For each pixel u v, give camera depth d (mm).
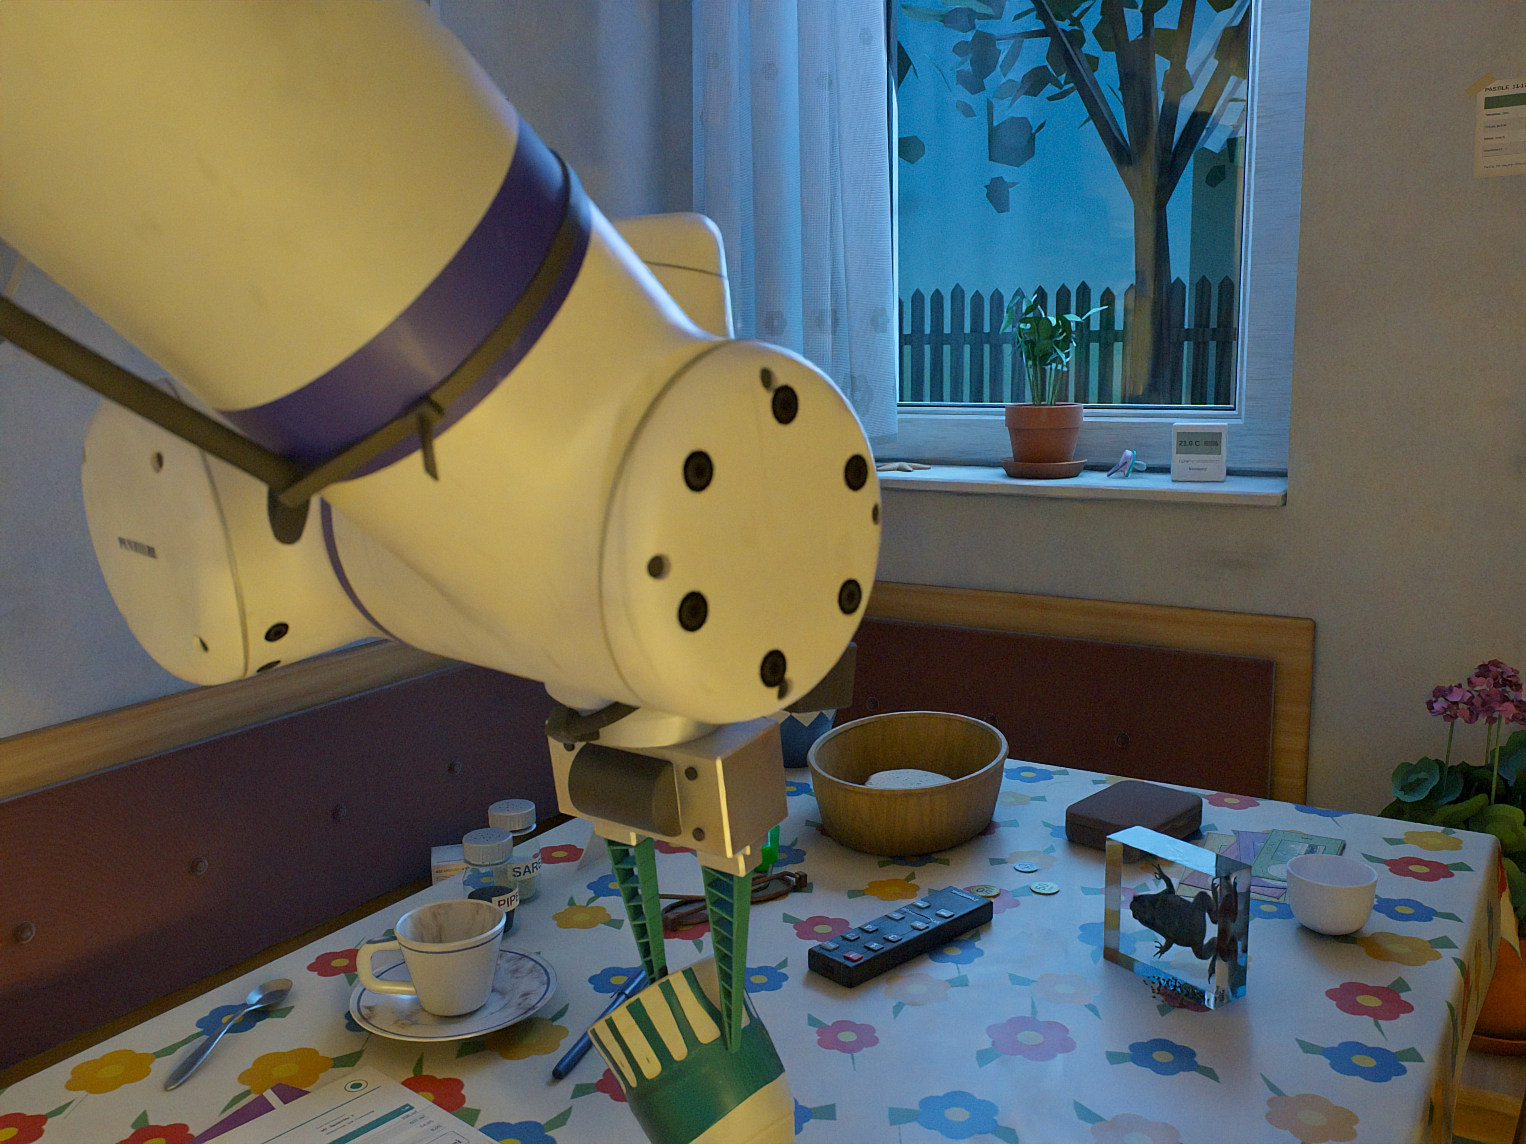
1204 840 1226
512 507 312
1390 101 1591
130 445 409
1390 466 1655
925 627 1969
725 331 537
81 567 1383
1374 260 1628
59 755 1344
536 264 293
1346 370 1664
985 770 1219
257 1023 935
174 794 1431
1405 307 1618
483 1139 790
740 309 2064
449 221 276
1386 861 1172
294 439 297
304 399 285
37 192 248
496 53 1819
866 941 1002
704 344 331
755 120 1957
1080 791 1365
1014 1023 913
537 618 340
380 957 1031
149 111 240
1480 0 1527
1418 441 1634
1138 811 1220
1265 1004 931
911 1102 822
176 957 1448
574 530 317
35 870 1309
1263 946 1018
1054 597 1891
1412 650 1676
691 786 569
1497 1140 1391
